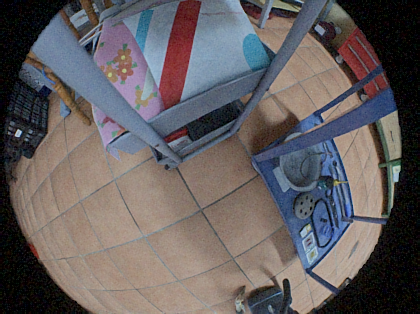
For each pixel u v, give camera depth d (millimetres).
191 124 486
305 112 665
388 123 376
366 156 622
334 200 445
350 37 420
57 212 514
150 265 497
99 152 602
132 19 140
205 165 600
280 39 806
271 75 198
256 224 550
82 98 669
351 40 434
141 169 592
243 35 191
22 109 341
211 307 432
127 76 198
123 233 527
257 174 596
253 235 539
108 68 169
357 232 488
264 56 218
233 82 200
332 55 853
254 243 530
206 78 201
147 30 152
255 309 314
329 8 457
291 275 471
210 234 541
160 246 523
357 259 400
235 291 464
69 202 538
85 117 565
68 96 407
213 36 178
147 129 161
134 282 461
